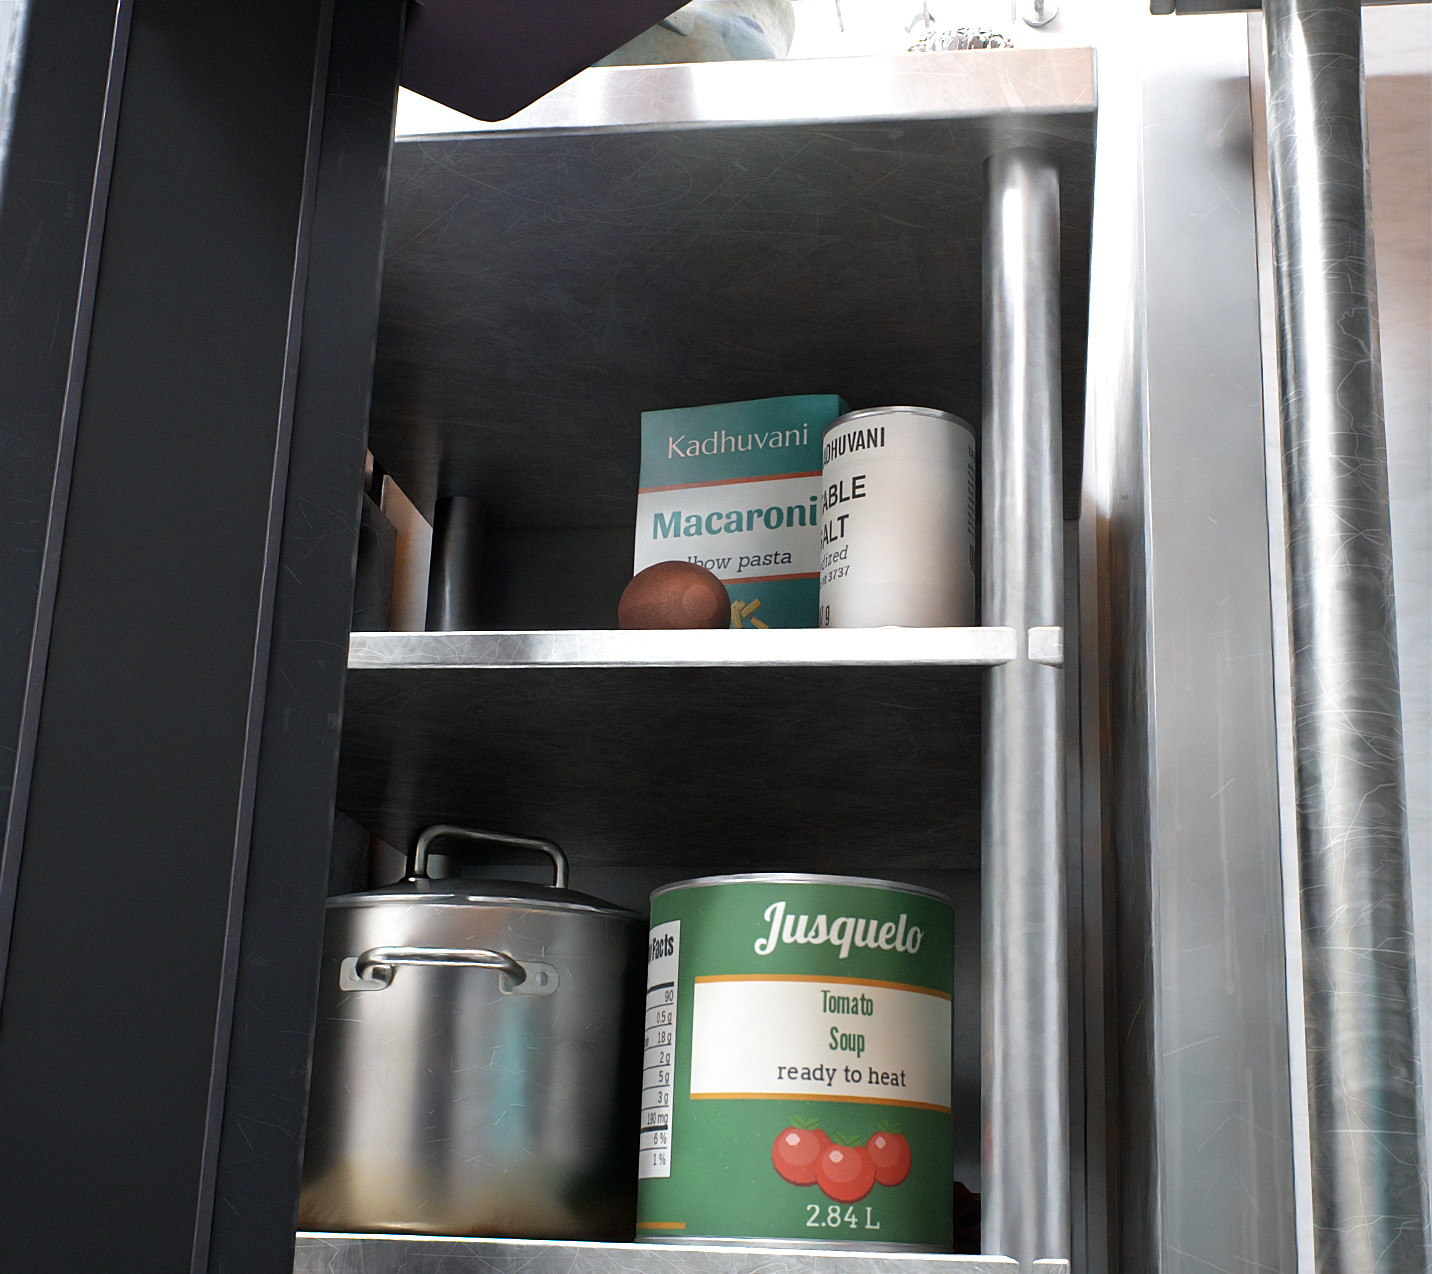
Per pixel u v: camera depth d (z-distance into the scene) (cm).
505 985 109.9
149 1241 73.9
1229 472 97.2
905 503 108.8
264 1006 78.6
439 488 164.4
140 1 83.5
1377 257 99.4
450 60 96.4
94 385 79.0
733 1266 97.7
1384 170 100.6
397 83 91.2
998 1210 97.0
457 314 134.2
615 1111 111.8
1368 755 79.9
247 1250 76.3
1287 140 88.1
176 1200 74.9
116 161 81.4
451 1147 108.0
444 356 140.5
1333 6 89.1
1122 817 139.7
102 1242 72.8
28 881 73.6
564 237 123.6
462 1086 108.7
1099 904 157.8
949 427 110.8
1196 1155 88.8
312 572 83.6
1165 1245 89.2
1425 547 95.1
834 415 123.3
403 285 130.5
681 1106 103.5
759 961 103.3
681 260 125.9
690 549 123.9
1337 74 88.2
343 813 144.5
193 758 78.6
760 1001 102.7
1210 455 97.6
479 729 120.5
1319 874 79.4
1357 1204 75.4
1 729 74.1
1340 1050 77.2
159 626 78.8
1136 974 119.8
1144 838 108.8
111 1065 74.3
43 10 80.7
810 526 121.6
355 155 88.9
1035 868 101.0
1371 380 84.6
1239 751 93.5
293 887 80.3
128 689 77.5
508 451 156.4
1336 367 84.4
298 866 80.6
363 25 90.6
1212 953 91.1
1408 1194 75.5
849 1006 102.7
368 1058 109.9
